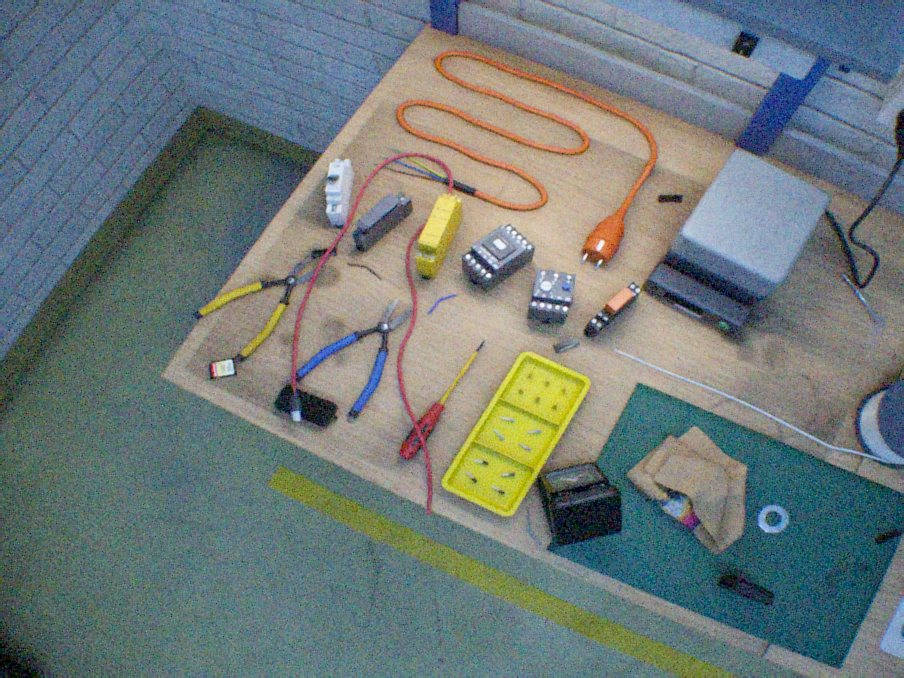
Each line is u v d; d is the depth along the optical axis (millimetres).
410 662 1670
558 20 1022
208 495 1777
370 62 1362
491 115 1034
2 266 1600
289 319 955
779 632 844
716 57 947
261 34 1433
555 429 910
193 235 1962
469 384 931
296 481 1786
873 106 890
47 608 1700
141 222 1974
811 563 865
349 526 1756
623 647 1675
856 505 883
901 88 789
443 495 894
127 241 1960
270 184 2000
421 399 926
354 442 912
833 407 919
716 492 855
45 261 1731
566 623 1692
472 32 1052
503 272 930
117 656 1670
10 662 1662
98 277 1932
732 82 979
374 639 1685
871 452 900
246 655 1674
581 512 812
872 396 919
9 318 1713
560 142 1021
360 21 1242
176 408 1835
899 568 863
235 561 1734
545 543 878
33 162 1519
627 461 902
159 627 1690
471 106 1038
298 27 1348
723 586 830
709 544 863
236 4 1357
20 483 1784
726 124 991
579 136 1024
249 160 2021
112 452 1806
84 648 1674
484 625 1693
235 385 932
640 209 993
